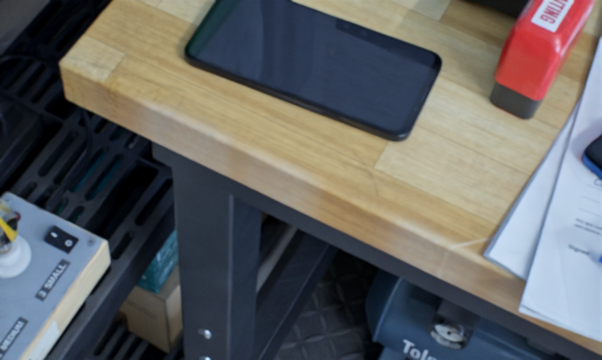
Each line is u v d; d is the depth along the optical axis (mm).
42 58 964
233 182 744
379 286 1313
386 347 1374
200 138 651
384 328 1307
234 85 663
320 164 636
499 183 636
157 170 1033
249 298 959
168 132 664
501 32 700
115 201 1037
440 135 652
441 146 648
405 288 1287
